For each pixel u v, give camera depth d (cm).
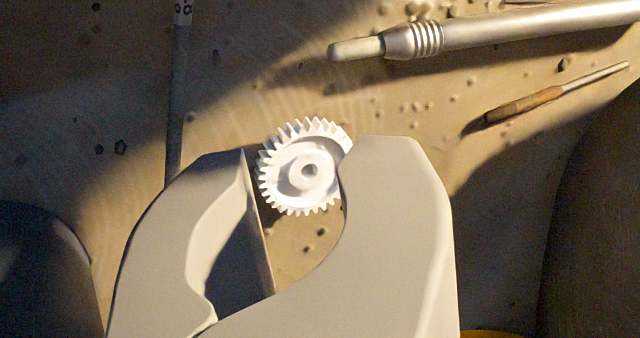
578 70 33.0
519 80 32.2
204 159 25.4
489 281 36.8
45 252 26.2
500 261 36.5
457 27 29.1
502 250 36.2
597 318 31.3
